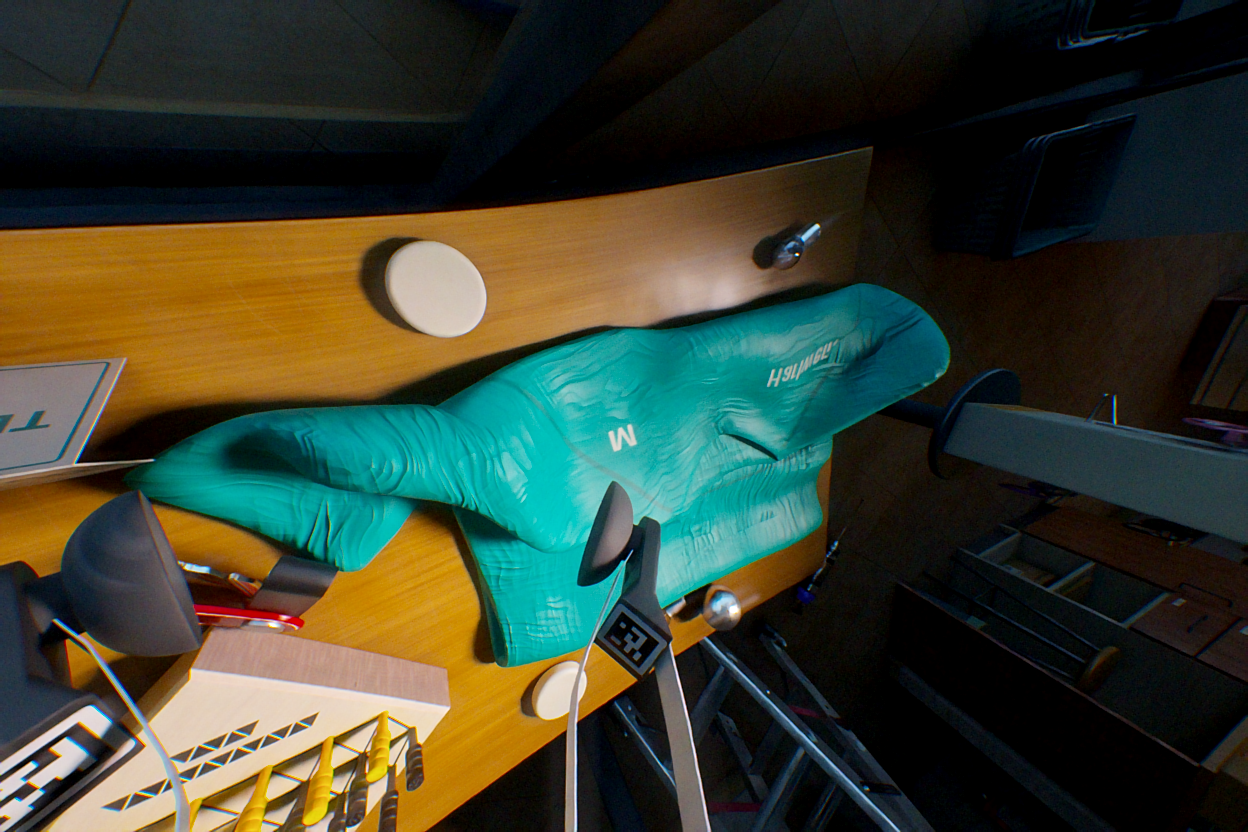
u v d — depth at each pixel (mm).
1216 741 2033
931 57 1341
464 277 247
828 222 377
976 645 2182
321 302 234
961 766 3336
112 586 96
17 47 653
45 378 198
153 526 123
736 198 328
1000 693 2174
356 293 239
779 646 1865
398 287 235
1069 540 2565
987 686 2215
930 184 1517
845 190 374
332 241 229
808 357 359
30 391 192
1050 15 1495
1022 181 1372
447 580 320
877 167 1388
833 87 1224
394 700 294
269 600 228
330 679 276
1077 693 1907
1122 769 1883
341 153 728
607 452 332
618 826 611
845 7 1167
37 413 184
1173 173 1479
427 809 382
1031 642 2470
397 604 309
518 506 256
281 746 267
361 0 767
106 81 688
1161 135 1480
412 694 305
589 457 325
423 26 807
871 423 1851
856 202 384
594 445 324
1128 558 2431
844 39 1194
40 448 172
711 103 1080
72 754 89
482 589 333
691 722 1413
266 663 261
